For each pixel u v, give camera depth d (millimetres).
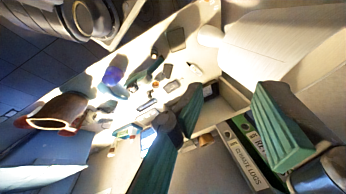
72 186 818
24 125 441
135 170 684
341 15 92
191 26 391
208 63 552
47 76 1094
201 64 543
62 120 361
